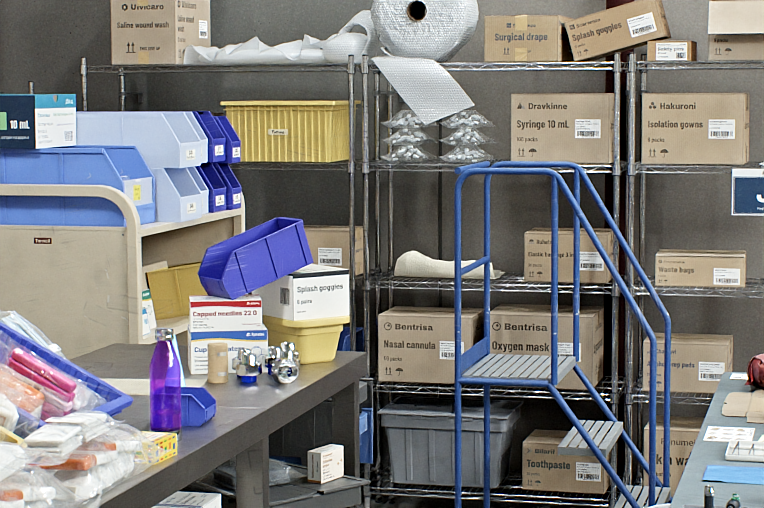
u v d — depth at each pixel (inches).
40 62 324.94
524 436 308.76
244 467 169.85
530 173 252.81
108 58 321.54
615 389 278.46
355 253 292.58
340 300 197.57
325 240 290.87
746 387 224.88
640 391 294.04
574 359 274.83
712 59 272.46
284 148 289.29
